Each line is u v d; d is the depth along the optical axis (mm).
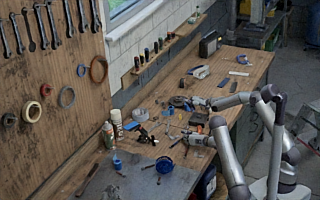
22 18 2027
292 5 5944
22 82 2109
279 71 5349
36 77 2189
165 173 2570
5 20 1939
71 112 2507
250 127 3719
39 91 2230
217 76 3511
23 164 2229
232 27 4317
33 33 2110
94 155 2759
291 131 3580
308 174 3802
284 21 5685
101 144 2850
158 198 2409
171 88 3395
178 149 2761
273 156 2271
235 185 2261
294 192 2508
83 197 2449
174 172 2579
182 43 3776
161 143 2822
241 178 2266
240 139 3489
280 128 2173
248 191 2260
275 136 2205
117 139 2869
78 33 2422
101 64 2685
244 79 3447
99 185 2523
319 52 5709
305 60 5547
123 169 2628
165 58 3534
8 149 2113
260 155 4051
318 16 5405
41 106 2266
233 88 3330
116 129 2827
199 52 3772
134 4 2992
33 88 2186
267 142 4205
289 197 2477
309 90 4946
